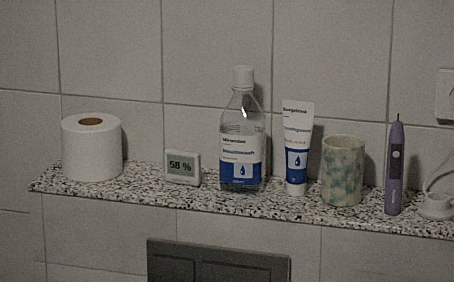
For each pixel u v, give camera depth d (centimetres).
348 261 163.4
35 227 178.2
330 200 166.1
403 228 158.5
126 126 185.1
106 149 175.1
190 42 176.2
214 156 182.1
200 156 173.0
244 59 174.5
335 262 164.1
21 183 195.5
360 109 171.6
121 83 182.5
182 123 181.8
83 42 182.0
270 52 172.8
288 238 165.0
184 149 183.3
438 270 159.5
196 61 177.1
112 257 175.8
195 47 176.3
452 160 169.9
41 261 180.2
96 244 175.8
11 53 186.8
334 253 163.6
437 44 164.3
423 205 163.8
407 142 171.1
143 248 173.4
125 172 180.8
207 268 168.2
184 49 177.0
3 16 184.8
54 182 176.2
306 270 166.0
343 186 164.5
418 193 171.7
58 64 185.1
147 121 183.6
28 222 198.0
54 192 174.3
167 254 170.4
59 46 183.6
